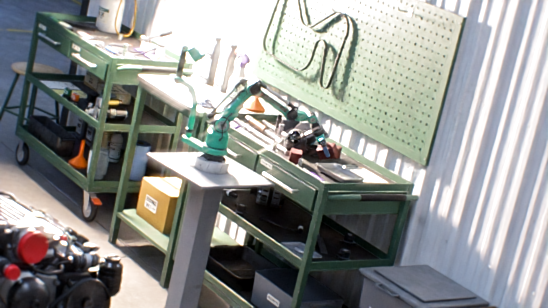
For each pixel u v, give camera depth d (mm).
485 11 5297
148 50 6913
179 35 7132
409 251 5631
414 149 5565
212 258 5975
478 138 5292
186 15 7104
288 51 6298
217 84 6463
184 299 5553
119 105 6929
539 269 5036
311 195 5297
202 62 6557
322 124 6141
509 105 5178
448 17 5417
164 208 6398
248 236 6418
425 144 5511
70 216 6891
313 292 5784
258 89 5365
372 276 5167
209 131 5404
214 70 6530
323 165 5539
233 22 6753
